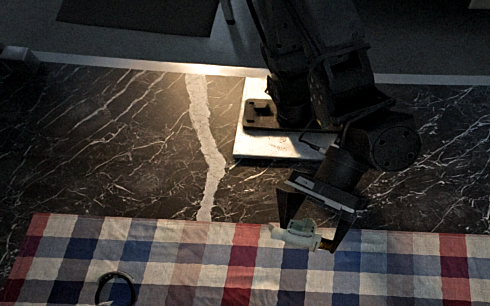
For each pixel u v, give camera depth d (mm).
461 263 671
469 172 739
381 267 668
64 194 720
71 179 732
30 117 781
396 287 654
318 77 449
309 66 480
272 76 634
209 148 759
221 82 818
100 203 714
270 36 576
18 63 795
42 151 754
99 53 2020
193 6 2134
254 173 739
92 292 652
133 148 758
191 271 665
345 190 518
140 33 2071
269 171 741
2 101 794
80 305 644
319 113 496
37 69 821
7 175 734
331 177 509
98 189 725
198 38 2064
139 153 754
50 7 2123
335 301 645
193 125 779
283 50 586
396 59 2017
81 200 716
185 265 669
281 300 646
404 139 434
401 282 658
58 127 774
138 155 752
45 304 645
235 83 818
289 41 579
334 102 459
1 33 2054
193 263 670
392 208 711
